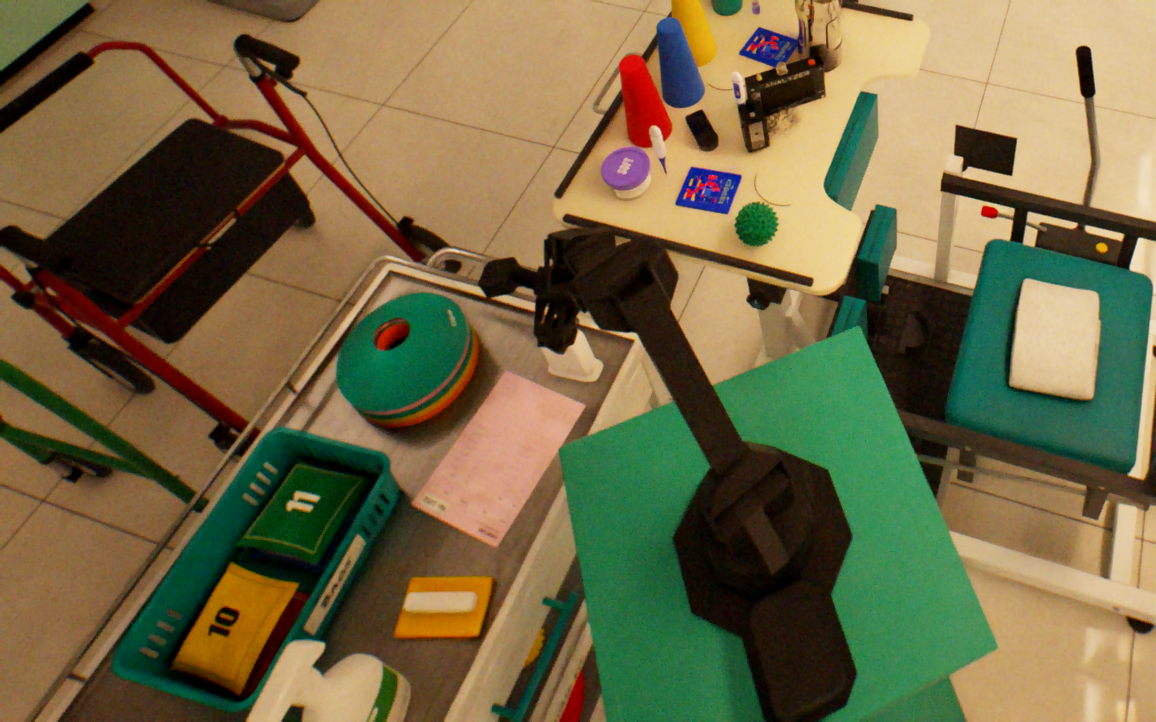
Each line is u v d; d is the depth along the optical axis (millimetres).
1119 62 3128
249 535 1282
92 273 1990
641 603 1143
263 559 1302
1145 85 3057
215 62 3147
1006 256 2083
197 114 2990
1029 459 1696
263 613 1211
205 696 1131
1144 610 1930
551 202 2751
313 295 2546
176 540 2122
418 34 3234
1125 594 1950
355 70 3119
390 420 1428
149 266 2001
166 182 2153
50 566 2086
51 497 2187
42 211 2738
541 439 1429
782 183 1588
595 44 3197
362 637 1250
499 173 2825
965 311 2394
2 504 2177
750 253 1494
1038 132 2924
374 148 2892
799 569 1133
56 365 2411
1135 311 1990
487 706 1255
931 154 2867
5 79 3084
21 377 1632
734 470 1074
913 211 2724
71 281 1742
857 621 1129
